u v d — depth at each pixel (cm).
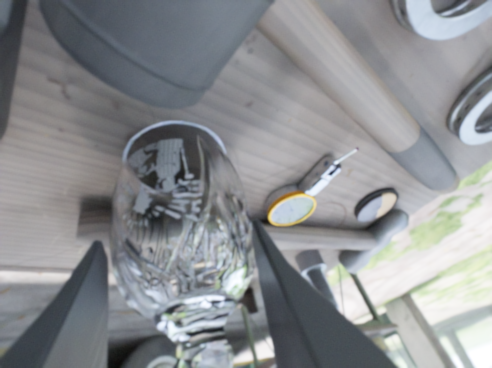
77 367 8.5
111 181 16.8
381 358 7.0
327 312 8.1
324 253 33.5
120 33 6.7
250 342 204.7
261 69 14.0
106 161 15.7
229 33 7.7
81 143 14.4
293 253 31.2
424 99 18.6
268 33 9.7
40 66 11.4
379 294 413.2
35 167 14.8
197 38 7.2
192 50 7.4
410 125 15.7
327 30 10.1
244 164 18.7
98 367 9.8
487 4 13.0
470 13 13.2
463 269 438.7
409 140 16.4
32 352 7.2
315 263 30.1
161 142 13.3
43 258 20.5
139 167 12.3
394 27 14.2
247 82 14.3
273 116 16.4
